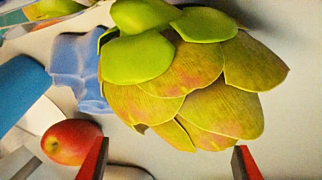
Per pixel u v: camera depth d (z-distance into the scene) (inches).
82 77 14.24
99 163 5.87
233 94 9.32
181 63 8.92
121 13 9.39
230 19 9.74
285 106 12.78
